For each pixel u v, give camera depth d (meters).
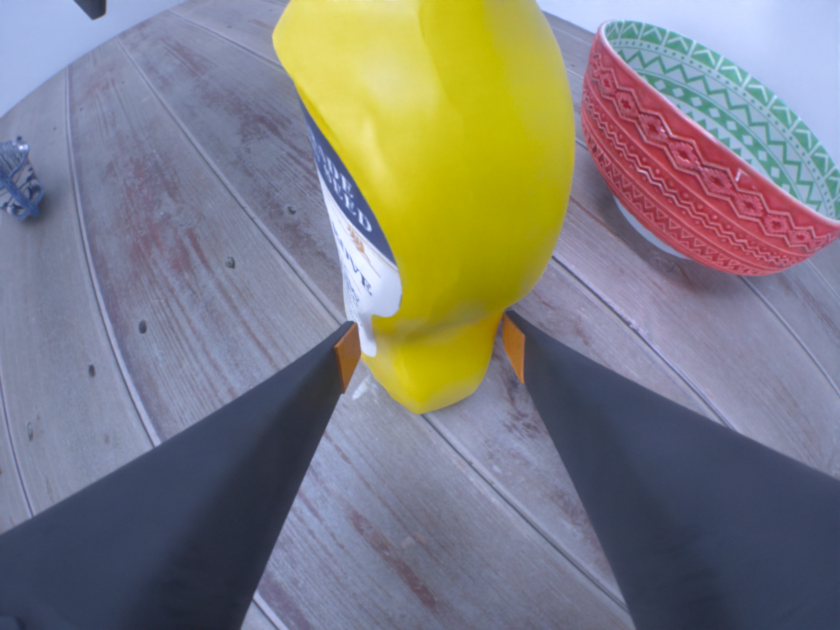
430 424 0.168
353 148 0.053
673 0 0.301
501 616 0.127
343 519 0.146
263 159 0.248
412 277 0.068
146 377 0.169
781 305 0.212
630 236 0.229
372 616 0.126
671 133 0.132
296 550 0.138
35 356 0.166
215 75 0.318
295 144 0.256
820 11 0.158
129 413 0.158
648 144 0.147
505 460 0.161
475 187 0.053
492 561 0.140
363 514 0.148
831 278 0.234
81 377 0.164
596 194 0.245
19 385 0.155
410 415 0.170
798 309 0.212
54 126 0.299
